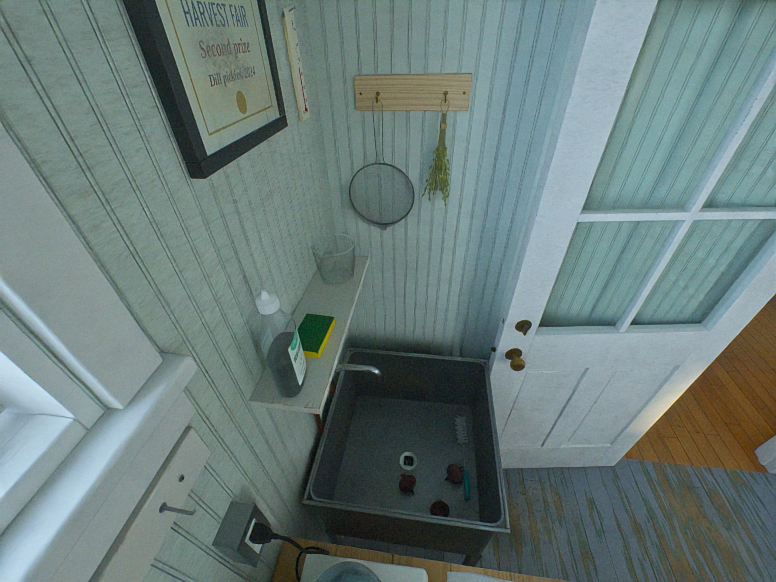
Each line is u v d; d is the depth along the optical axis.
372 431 1.344
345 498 1.152
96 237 0.309
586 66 0.616
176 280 0.415
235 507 0.565
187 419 0.428
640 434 1.511
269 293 0.520
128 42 0.325
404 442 1.305
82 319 0.284
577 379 1.260
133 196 0.345
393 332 1.387
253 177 0.579
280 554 0.789
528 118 0.826
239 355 0.573
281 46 0.644
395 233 1.088
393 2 0.720
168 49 0.348
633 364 1.183
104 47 0.302
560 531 1.516
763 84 0.638
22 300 0.239
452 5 0.709
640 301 0.999
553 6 0.687
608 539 1.484
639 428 1.476
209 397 0.497
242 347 0.581
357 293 0.862
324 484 1.033
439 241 1.084
